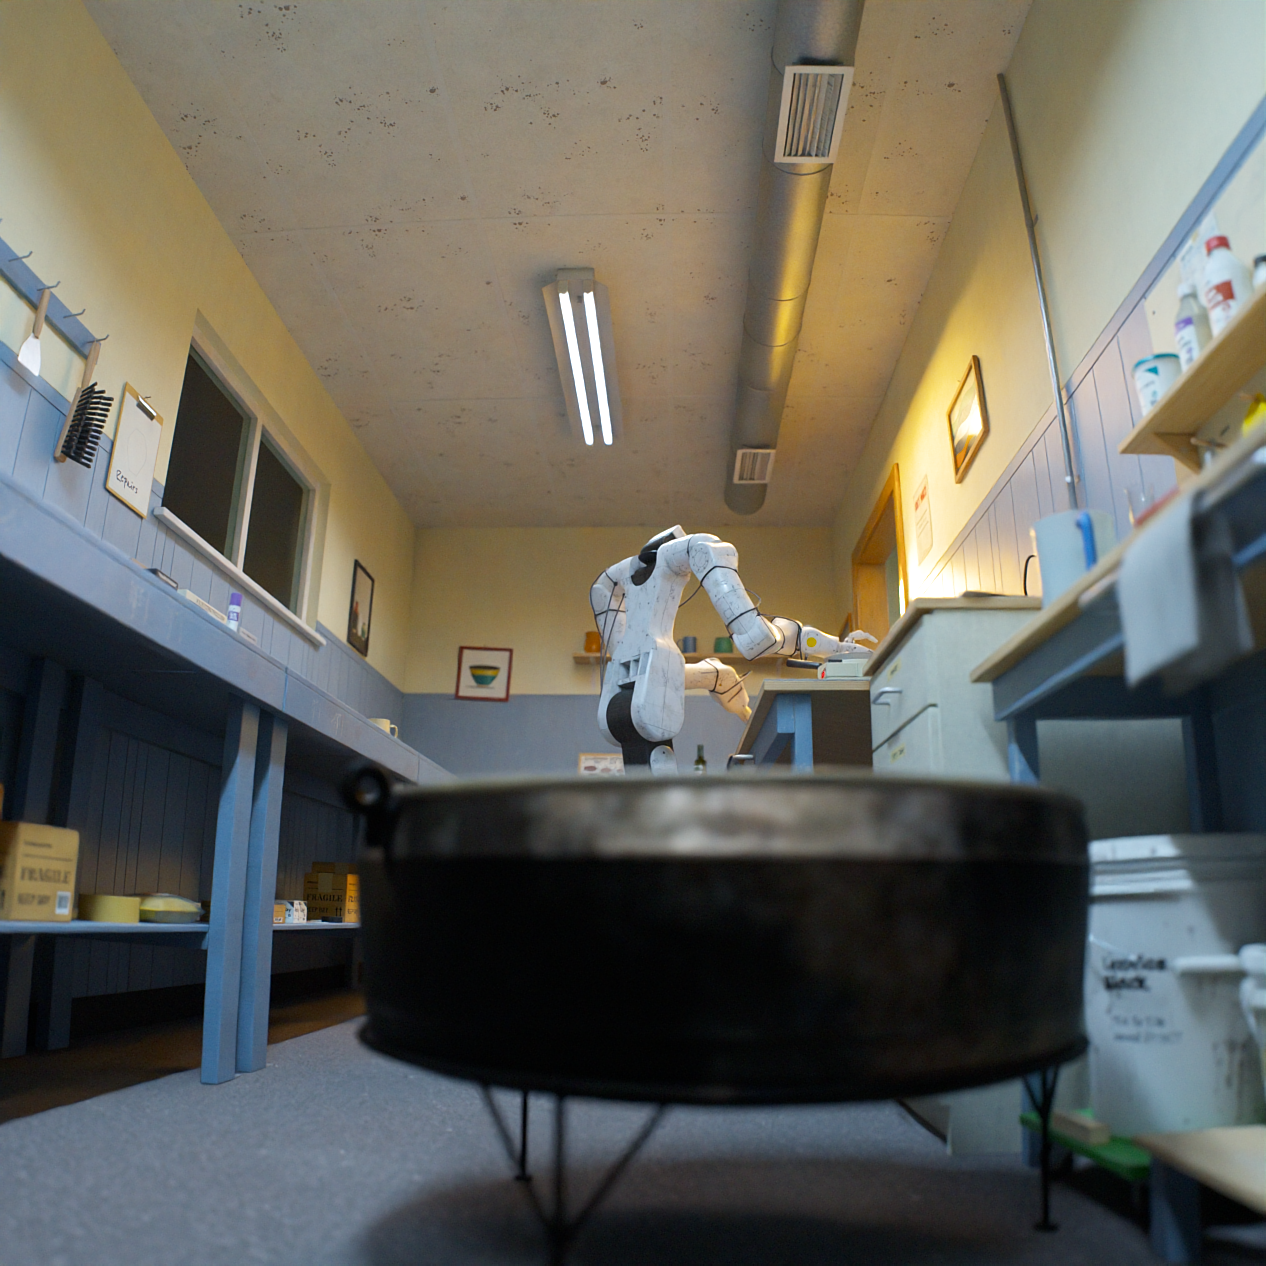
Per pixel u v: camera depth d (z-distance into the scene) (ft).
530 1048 2.548
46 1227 3.213
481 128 9.059
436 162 9.514
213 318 10.310
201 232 9.897
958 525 10.299
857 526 16.179
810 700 7.293
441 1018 2.727
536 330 12.530
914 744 5.724
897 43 7.900
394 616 17.783
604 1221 3.792
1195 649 2.598
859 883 2.482
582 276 11.206
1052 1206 3.807
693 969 2.443
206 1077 6.224
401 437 15.472
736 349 12.883
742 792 2.541
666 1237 3.596
